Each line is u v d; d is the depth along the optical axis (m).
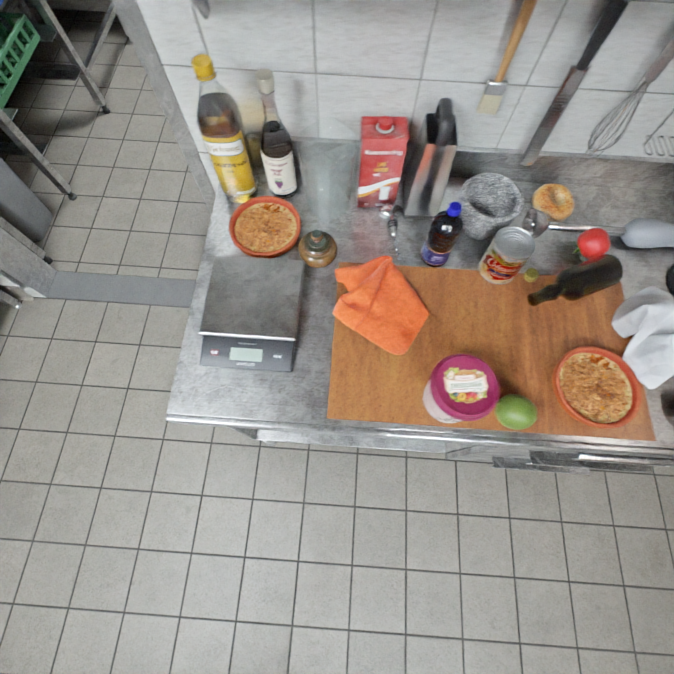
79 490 1.488
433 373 0.621
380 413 0.704
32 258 1.688
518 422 0.650
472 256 0.830
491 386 0.609
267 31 0.653
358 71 0.706
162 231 1.920
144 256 1.868
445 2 0.597
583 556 1.425
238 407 0.708
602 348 0.723
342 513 1.469
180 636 1.325
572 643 1.329
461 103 0.751
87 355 1.684
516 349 0.751
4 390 1.625
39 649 1.308
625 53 0.648
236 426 0.708
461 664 1.305
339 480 1.511
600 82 0.695
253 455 1.541
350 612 1.356
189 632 1.329
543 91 0.718
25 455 1.532
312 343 0.755
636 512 1.481
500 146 0.838
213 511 1.467
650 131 0.780
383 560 1.414
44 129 2.156
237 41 0.672
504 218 0.753
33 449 1.541
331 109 0.782
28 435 1.560
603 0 0.581
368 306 0.758
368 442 1.407
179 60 0.710
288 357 0.721
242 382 0.725
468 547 1.432
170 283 1.816
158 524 1.449
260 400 0.713
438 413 0.651
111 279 1.820
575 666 1.306
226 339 0.724
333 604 1.363
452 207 0.671
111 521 1.451
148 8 0.633
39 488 1.489
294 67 0.707
